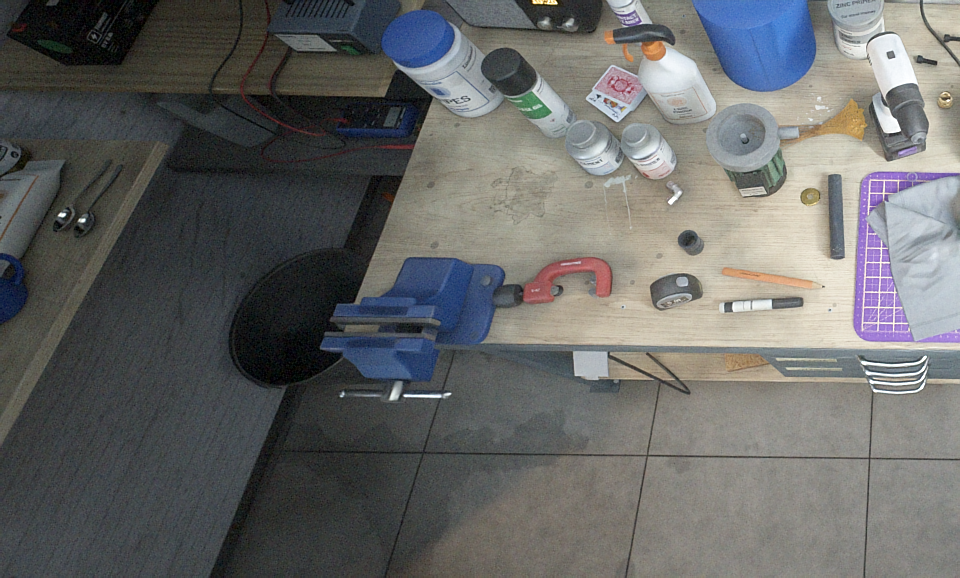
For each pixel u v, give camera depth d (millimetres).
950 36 1360
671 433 1870
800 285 1138
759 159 1067
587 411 1891
